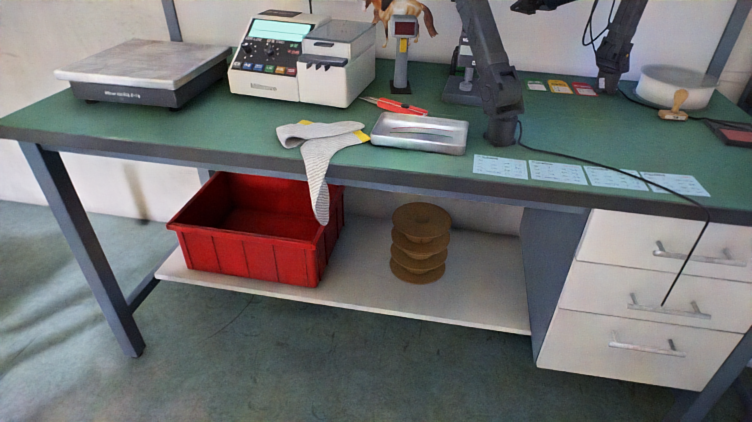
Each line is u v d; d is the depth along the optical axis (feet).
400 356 4.985
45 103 3.463
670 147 3.205
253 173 3.147
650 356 3.463
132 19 5.075
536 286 4.121
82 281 5.745
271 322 5.316
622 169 2.904
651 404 4.587
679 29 4.160
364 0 3.728
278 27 3.704
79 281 5.743
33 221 6.739
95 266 4.023
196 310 5.421
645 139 3.302
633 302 3.076
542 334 3.683
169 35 5.112
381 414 4.408
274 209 5.819
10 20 5.334
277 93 3.596
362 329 5.282
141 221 6.841
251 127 3.225
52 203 3.621
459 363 4.935
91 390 4.493
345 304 4.641
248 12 4.738
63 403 4.366
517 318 4.550
